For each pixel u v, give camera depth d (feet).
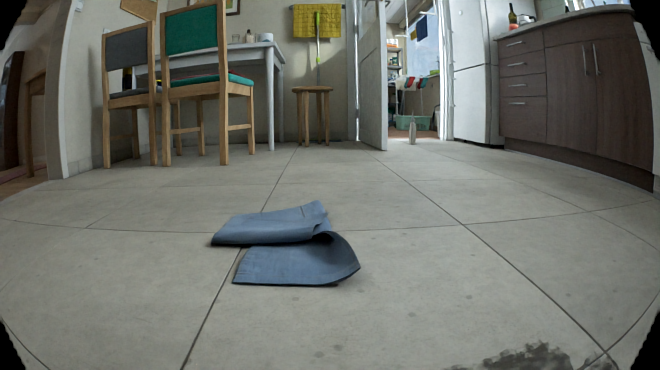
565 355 0.680
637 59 2.057
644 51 1.718
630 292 0.832
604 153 3.412
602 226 1.711
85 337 0.791
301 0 8.128
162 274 1.373
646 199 2.219
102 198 2.838
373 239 1.846
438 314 1.077
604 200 2.371
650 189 2.370
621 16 2.022
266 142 9.058
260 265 1.485
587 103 3.699
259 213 2.331
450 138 9.244
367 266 1.508
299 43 8.452
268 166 4.637
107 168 5.160
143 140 7.493
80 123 4.695
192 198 2.839
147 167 4.993
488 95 6.885
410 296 1.221
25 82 4.031
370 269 1.476
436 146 7.456
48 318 0.798
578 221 1.886
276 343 0.951
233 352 0.890
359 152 6.176
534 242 1.628
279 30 8.328
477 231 1.886
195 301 1.172
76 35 3.976
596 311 0.839
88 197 2.879
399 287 1.298
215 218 2.257
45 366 0.512
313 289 1.306
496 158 5.407
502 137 7.148
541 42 4.667
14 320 0.608
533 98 5.328
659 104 1.731
